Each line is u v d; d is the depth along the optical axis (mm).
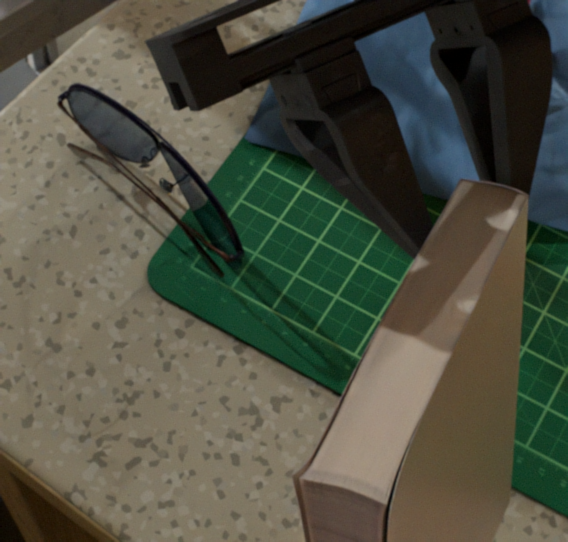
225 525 609
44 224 687
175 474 620
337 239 687
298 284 673
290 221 691
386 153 386
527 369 654
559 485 623
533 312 670
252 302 666
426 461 370
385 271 679
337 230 690
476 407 418
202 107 369
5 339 652
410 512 367
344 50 380
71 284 670
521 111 402
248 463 625
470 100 426
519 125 404
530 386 649
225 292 668
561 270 684
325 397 644
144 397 640
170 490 616
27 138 714
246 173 706
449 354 363
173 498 614
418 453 357
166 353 652
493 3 393
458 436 403
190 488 617
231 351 655
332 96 380
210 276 673
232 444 629
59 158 708
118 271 675
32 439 626
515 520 616
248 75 372
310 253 682
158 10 765
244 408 639
